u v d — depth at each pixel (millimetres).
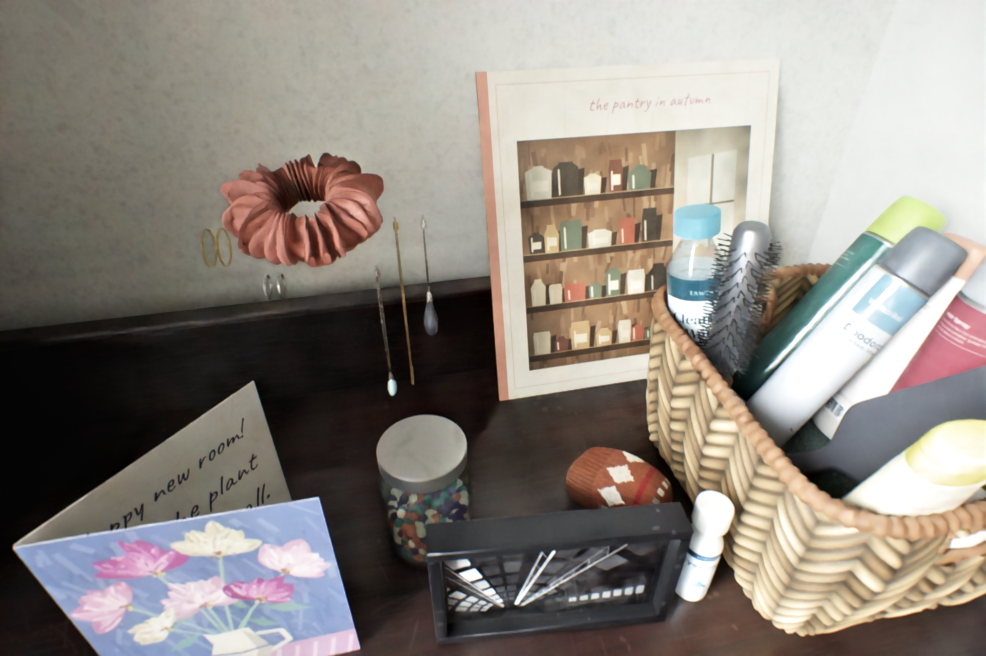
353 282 612
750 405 492
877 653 396
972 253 421
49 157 483
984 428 284
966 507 312
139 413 591
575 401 616
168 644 351
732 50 564
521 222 566
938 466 282
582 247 587
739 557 420
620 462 475
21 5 424
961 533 322
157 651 353
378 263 606
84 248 530
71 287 548
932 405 398
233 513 300
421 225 412
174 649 355
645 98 557
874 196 628
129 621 332
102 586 311
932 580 349
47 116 466
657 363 492
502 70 526
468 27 499
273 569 332
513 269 577
